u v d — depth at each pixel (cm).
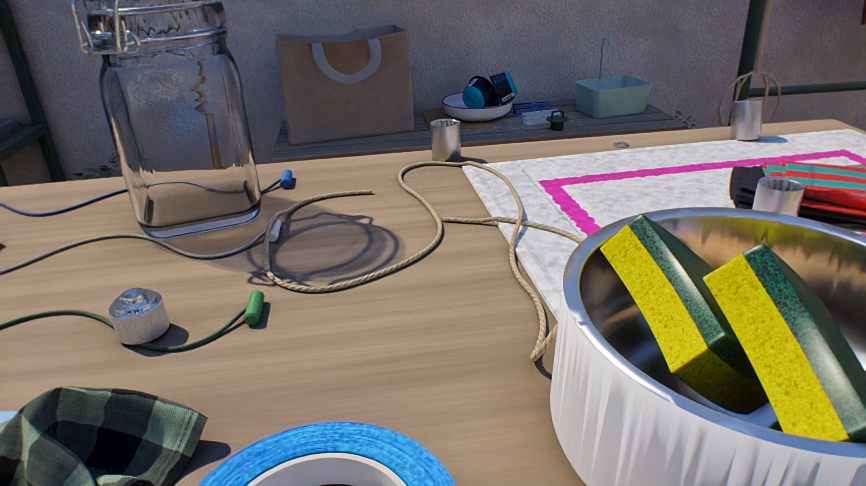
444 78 199.1
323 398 32.2
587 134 169.4
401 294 41.3
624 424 22.1
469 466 27.7
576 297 25.8
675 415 20.1
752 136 65.1
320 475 26.6
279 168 65.1
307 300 41.1
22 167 193.9
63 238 51.6
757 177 54.0
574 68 203.2
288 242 49.1
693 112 216.1
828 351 20.5
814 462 18.1
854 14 207.0
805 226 30.7
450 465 27.8
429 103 202.2
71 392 27.2
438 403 31.5
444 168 62.9
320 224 51.9
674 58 206.1
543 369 33.6
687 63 207.5
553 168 60.4
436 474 25.0
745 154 61.9
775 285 22.6
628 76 191.6
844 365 20.3
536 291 40.9
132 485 26.6
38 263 47.6
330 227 51.3
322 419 30.8
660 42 202.9
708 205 51.1
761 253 23.2
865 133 67.9
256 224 52.5
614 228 31.2
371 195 57.2
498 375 33.3
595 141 68.8
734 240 32.7
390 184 59.5
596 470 24.4
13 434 26.6
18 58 175.8
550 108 189.2
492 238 48.2
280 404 31.9
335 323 38.5
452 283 42.3
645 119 178.8
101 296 42.6
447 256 45.8
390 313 39.2
